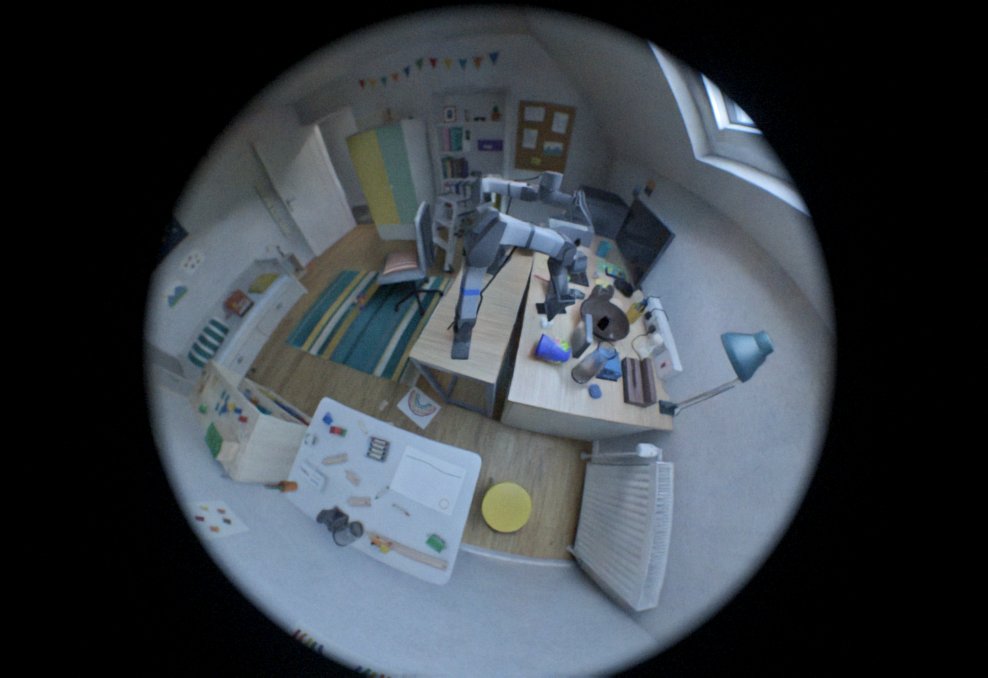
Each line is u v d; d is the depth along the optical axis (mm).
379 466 709
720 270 446
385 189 1825
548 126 1331
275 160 1165
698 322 560
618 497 640
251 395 891
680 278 677
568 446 1211
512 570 691
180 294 711
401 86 1054
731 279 399
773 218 173
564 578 631
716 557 198
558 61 695
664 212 768
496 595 481
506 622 335
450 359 688
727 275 415
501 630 296
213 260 1017
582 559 646
